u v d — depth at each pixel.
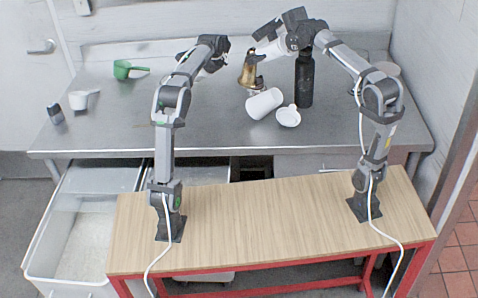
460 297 1.746
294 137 1.378
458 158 1.175
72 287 1.252
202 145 1.382
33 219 2.340
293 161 1.418
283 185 1.268
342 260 1.989
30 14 1.806
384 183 1.238
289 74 1.693
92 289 1.247
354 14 1.730
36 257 1.333
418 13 1.422
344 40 1.791
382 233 1.088
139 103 1.611
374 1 1.680
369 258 1.636
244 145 1.365
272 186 1.269
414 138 1.327
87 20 1.811
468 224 2.067
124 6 1.760
